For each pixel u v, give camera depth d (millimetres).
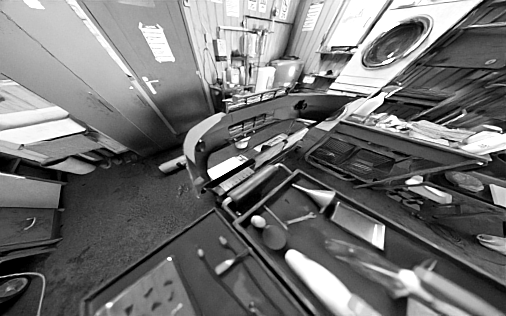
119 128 1159
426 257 325
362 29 1401
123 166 1537
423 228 1006
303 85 2342
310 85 2266
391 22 1097
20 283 737
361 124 875
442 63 1134
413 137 735
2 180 937
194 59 1425
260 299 261
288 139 945
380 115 913
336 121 1980
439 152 698
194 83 1629
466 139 727
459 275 303
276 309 251
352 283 293
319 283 209
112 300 243
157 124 1360
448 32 1133
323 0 1521
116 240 938
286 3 1569
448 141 712
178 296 262
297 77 2091
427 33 1009
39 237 842
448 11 915
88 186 1310
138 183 1341
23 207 897
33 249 846
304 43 1920
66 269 814
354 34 1463
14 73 654
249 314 243
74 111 895
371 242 353
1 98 843
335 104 1020
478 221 1047
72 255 870
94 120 1003
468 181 836
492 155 1315
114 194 1238
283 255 332
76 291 740
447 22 942
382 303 269
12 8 541
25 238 788
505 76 1085
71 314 675
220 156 1685
